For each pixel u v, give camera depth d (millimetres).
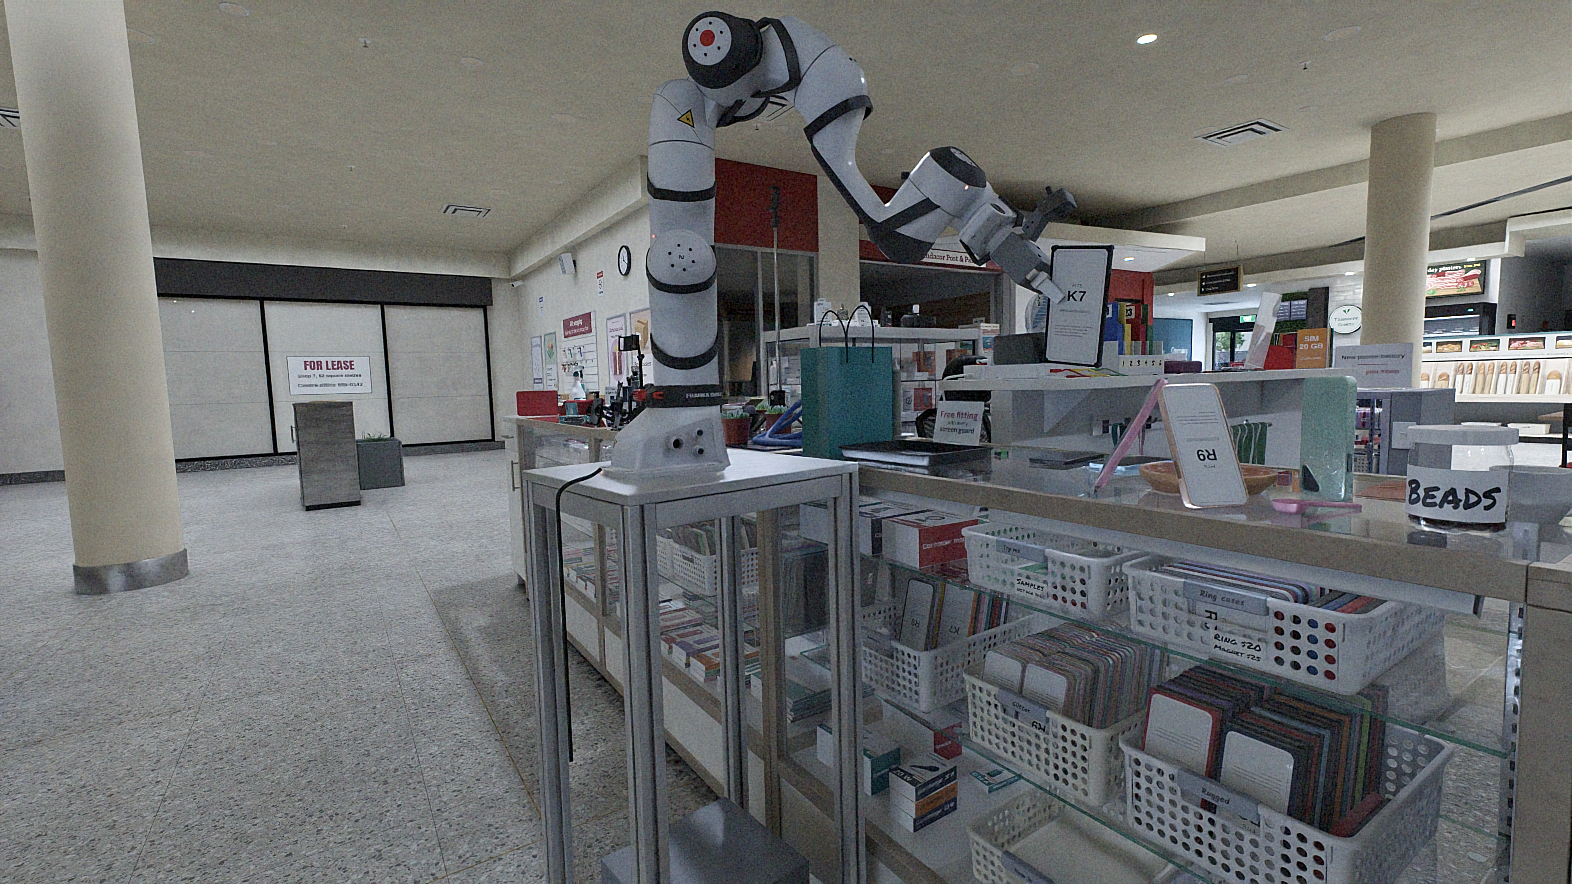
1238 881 823
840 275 8100
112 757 2170
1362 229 10682
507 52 4790
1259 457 2138
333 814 1840
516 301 12267
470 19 4354
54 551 5075
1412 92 5979
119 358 3939
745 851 1277
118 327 3933
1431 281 11949
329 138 6357
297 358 10533
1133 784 921
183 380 9834
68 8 3755
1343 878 739
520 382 12382
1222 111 6259
